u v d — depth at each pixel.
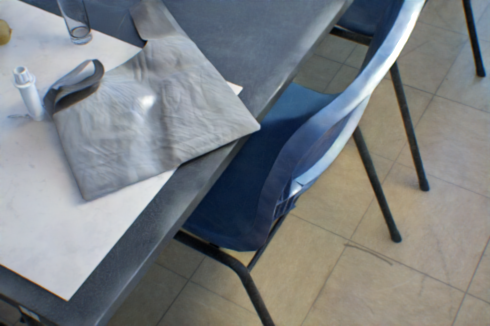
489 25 2.313
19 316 1.705
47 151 1.053
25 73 1.021
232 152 1.049
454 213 1.840
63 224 0.965
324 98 1.488
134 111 1.078
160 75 1.147
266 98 1.108
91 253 0.932
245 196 1.356
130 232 0.953
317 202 1.882
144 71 1.155
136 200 0.986
